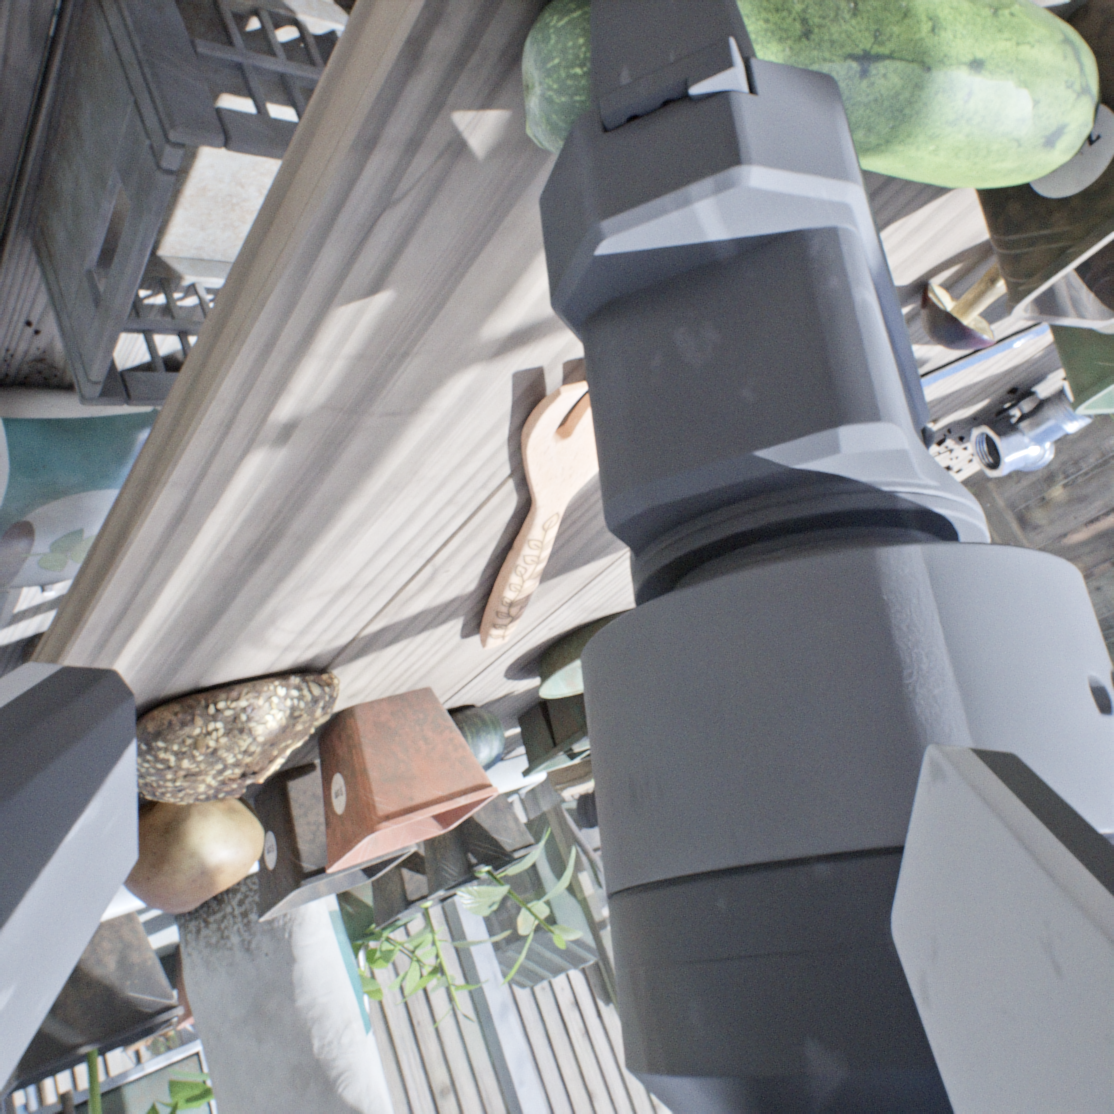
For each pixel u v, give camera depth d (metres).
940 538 0.183
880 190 0.356
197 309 1.084
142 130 0.704
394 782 0.648
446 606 0.567
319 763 0.765
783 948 0.138
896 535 0.175
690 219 0.166
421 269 0.295
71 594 0.421
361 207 0.264
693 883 0.148
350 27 0.237
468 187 0.272
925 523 0.176
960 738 0.142
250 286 0.285
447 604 0.564
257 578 0.438
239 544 0.404
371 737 0.660
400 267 0.290
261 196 0.965
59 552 1.187
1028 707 0.146
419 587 0.524
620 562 0.620
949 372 0.534
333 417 0.347
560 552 0.560
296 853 0.718
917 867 0.096
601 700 0.174
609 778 0.169
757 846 0.143
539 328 0.347
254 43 0.826
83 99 0.783
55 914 0.082
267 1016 0.983
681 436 0.168
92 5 0.746
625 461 0.172
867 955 0.134
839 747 0.143
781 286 0.169
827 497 0.168
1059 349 0.459
